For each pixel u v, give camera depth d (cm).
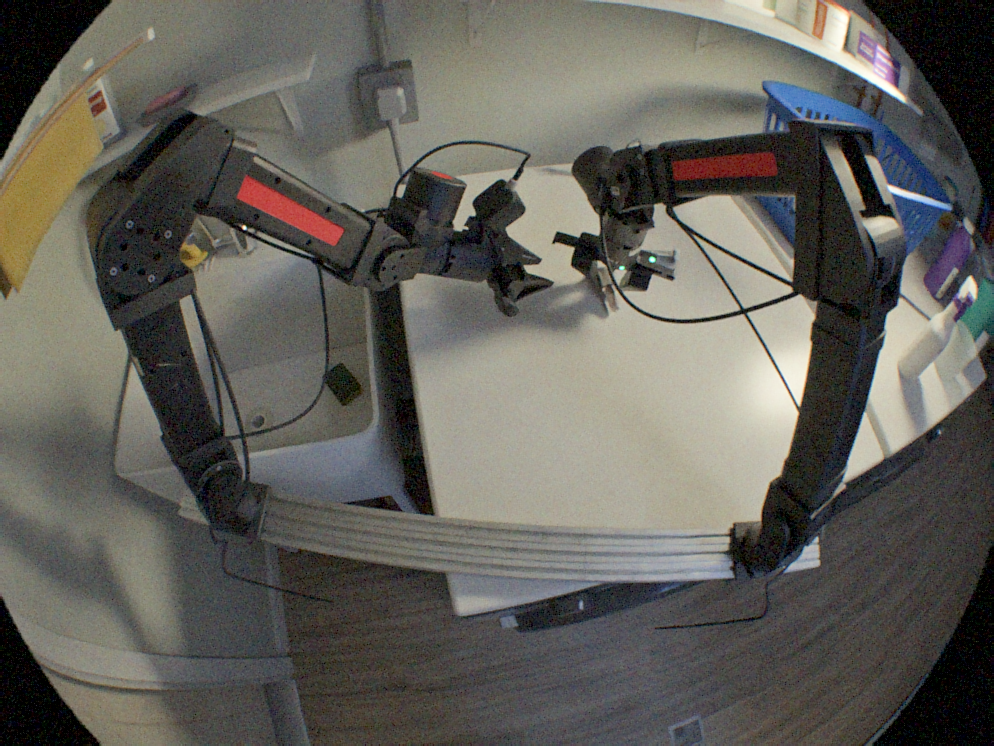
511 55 71.8
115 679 44.1
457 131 85.3
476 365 60.9
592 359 61.1
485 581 46.9
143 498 76.3
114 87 49.1
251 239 89.1
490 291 67.4
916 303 68.1
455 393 58.9
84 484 57.3
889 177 72.7
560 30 68.0
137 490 74.8
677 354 61.3
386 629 128.2
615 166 41.8
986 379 158.4
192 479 35.8
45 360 50.7
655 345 62.1
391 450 82.3
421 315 65.4
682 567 44.7
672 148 34.4
